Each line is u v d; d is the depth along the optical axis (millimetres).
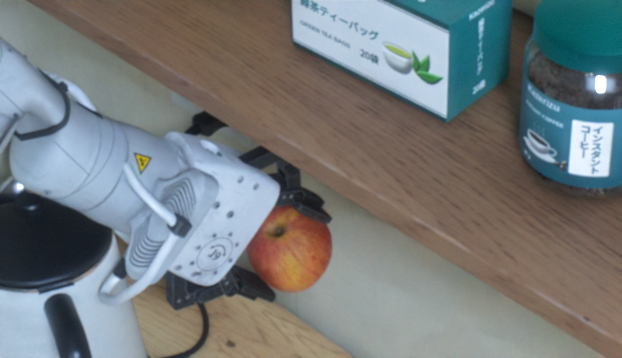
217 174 1242
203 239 1262
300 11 1112
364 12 1064
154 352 1501
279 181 1314
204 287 1316
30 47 1728
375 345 1468
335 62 1108
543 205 983
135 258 1185
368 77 1089
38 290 1264
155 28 1163
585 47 932
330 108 1074
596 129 950
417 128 1051
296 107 1078
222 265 1289
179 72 1119
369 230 1401
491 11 1040
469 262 960
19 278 1274
